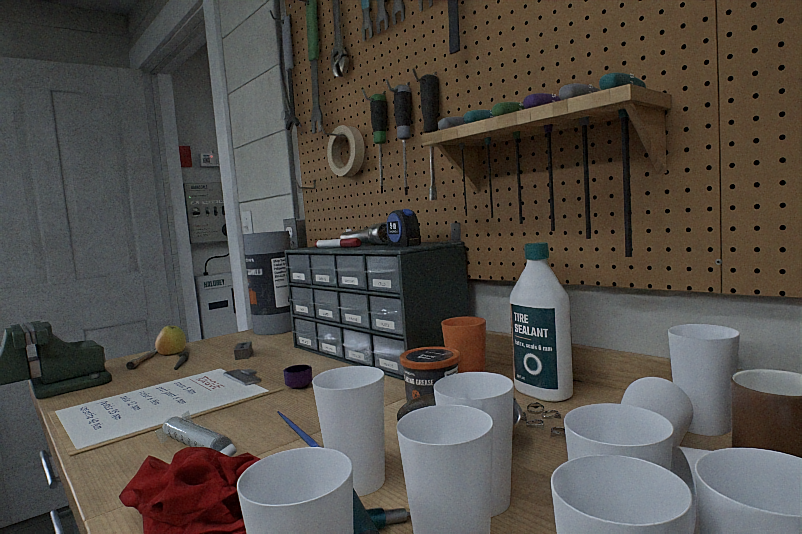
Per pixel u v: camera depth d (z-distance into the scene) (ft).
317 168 4.210
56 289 7.199
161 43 6.873
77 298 7.369
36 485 7.110
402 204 3.454
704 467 1.015
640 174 2.219
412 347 2.787
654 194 2.184
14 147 6.831
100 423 2.463
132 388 3.049
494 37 2.709
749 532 0.842
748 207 1.921
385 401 2.529
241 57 5.193
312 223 4.382
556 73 2.462
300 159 4.399
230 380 3.026
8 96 6.766
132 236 7.835
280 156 4.824
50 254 7.138
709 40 1.945
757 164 1.880
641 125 1.981
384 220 3.625
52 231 7.144
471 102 2.887
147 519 1.501
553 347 2.300
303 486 1.203
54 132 7.113
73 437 2.310
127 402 2.752
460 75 2.922
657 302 2.311
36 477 7.108
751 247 1.930
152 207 7.973
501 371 2.854
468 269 3.071
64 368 3.148
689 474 1.431
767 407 1.474
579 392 2.442
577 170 2.446
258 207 5.324
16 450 6.958
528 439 1.992
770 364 1.995
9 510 6.914
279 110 4.729
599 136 2.339
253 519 0.988
